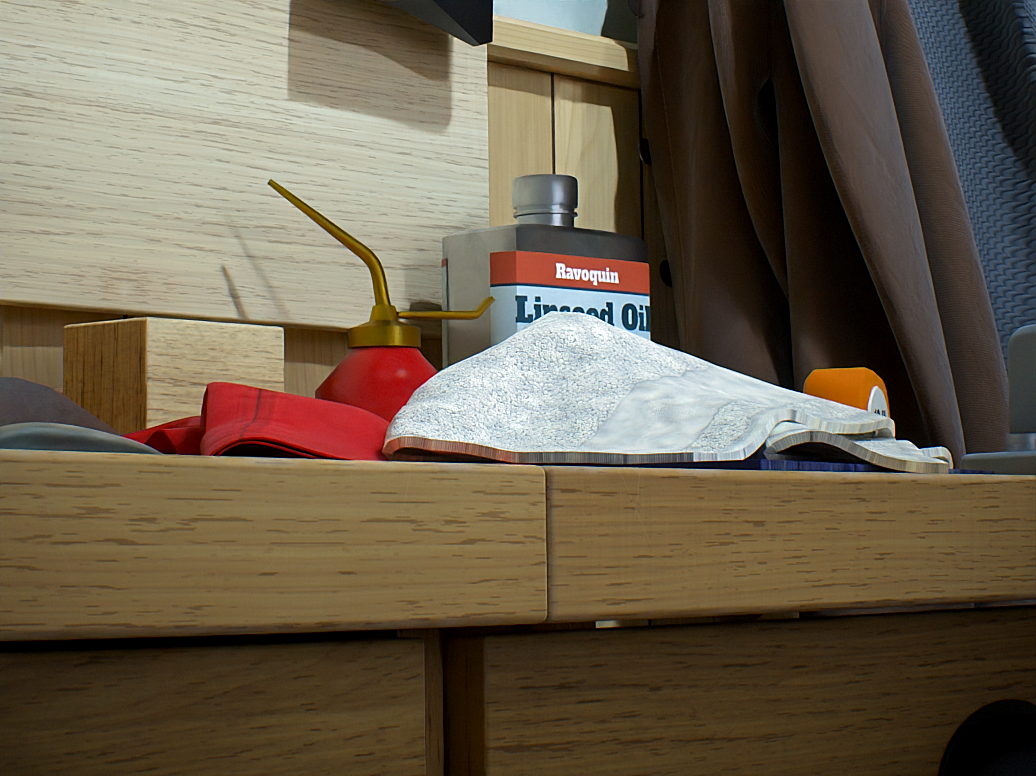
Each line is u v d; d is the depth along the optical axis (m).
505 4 1.756
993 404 1.685
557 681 0.851
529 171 1.739
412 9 1.574
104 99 1.432
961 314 1.705
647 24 1.791
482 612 0.775
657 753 0.885
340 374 1.455
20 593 0.653
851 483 0.918
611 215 1.796
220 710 0.746
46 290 1.389
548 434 1.026
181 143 1.470
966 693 1.026
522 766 0.835
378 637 0.811
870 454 0.987
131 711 0.722
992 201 1.903
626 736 0.874
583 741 0.858
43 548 0.660
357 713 0.785
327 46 1.561
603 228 1.788
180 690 0.736
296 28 1.544
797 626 0.949
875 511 0.927
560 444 1.017
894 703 0.989
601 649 0.869
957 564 0.963
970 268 1.721
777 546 0.883
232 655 0.751
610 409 1.036
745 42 1.709
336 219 1.552
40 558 0.659
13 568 0.653
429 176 1.614
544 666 0.848
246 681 0.754
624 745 0.872
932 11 1.961
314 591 0.727
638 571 0.829
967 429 1.676
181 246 1.462
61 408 1.146
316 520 0.730
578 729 0.857
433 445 0.996
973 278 1.719
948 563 0.959
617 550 0.823
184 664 0.738
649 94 1.788
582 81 1.789
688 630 0.903
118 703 0.719
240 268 1.492
